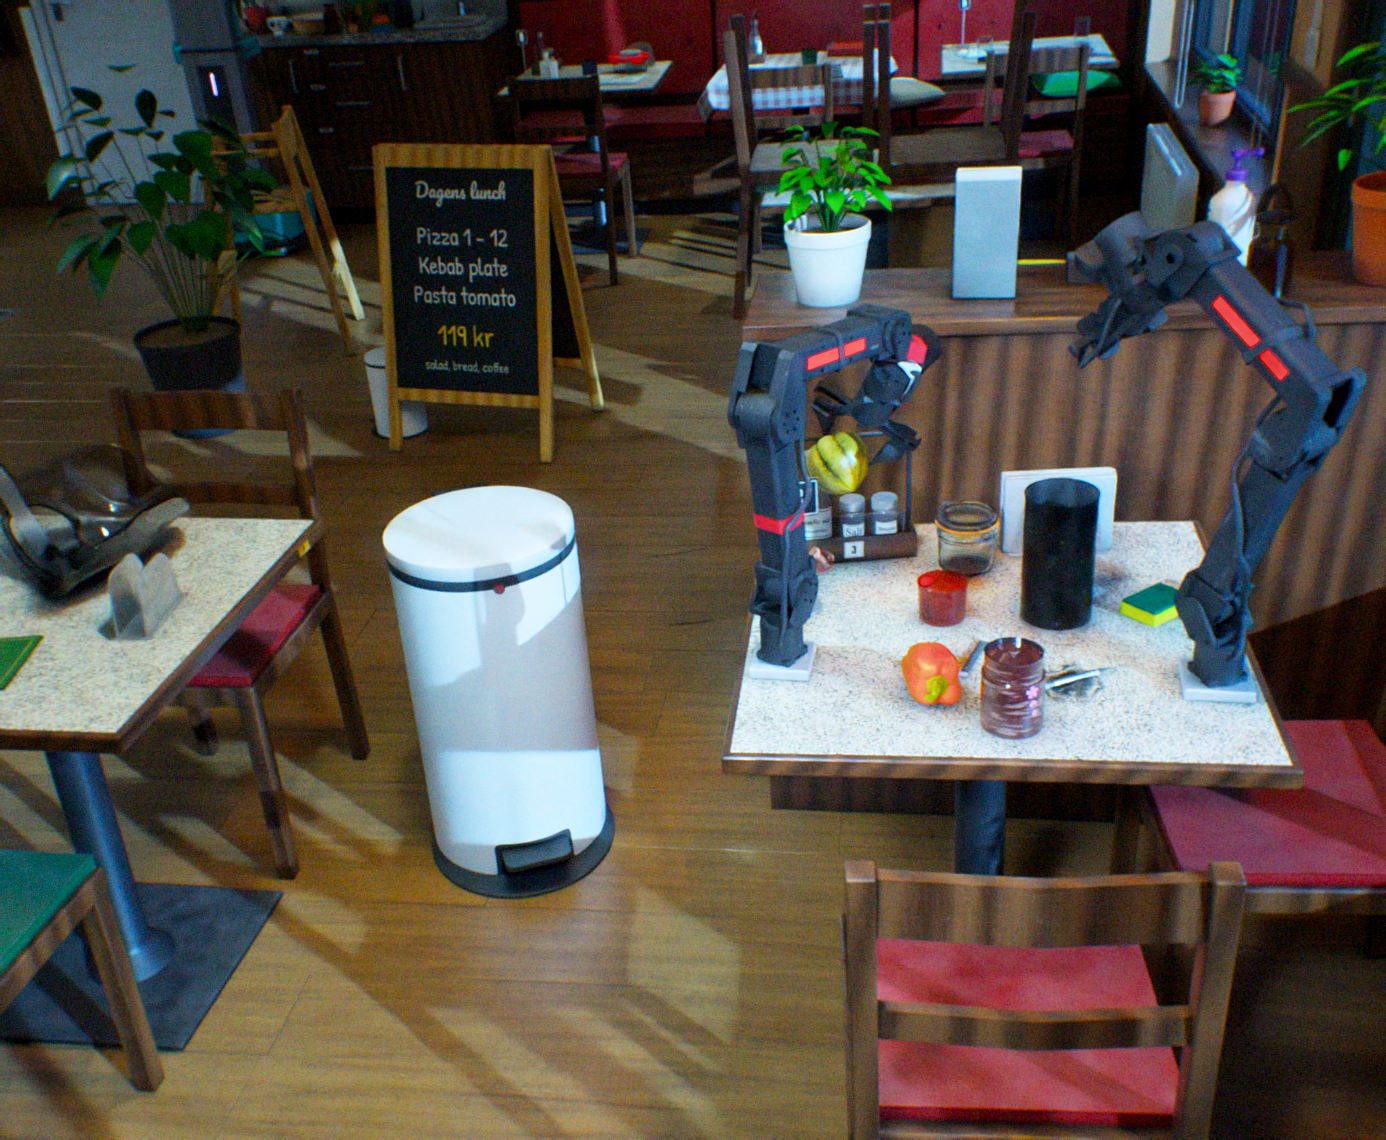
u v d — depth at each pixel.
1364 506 2.555
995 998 1.888
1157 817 2.209
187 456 4.984
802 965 2.624
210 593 2.421
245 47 6.953
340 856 2.993
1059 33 7.128
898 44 7.247
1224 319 1.761
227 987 2.684
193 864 3.008
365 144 7.475
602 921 2.762
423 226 4.675
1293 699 2.742
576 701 2.795
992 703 1.889
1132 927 1.501
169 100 8.076
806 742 1.923
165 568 2.364
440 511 2.752
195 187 8.278
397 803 3.140
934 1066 1.796
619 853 2.936
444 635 2.638
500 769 2.758
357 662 3.682
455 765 2.777
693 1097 2.380
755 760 1.904
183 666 2.217
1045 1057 1.800
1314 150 3.828
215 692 2.752
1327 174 3.713
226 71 6.819
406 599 2.654
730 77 4.468
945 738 1.911
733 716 1.992
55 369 5.878
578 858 2.905
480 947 2.723
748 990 2.579
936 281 2.695
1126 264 1.843
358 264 7.021
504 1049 2.498
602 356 5.631
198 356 4.958
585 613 3.827
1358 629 2.660
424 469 4.758
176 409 2.982
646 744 3.270
